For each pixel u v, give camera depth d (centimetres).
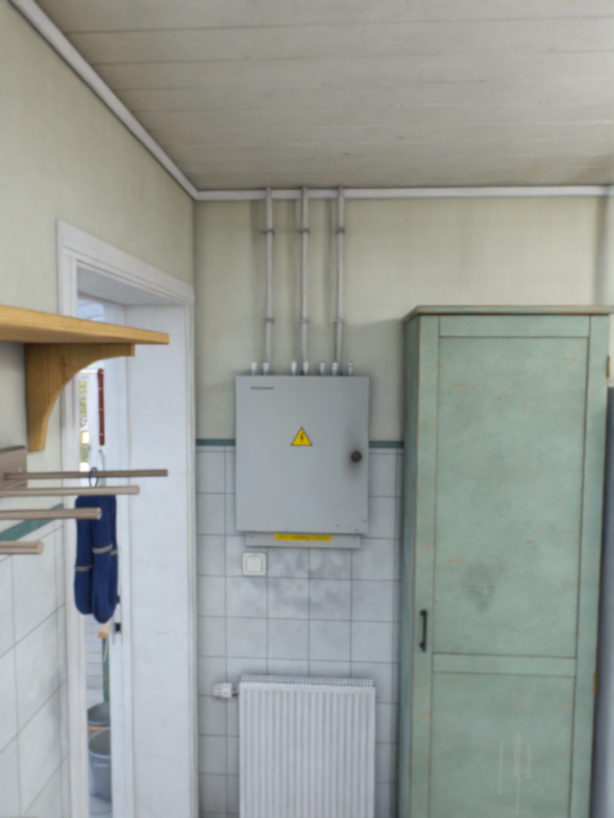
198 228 219.9
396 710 228.2
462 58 123.3
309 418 209.7
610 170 193.0
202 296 221.6
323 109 148.4
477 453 179.4
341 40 116.7
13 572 102.7
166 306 209.6
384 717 228.7
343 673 228.5
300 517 212.4
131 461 214.4
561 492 178.6
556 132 162.0
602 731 186.6
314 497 211.6
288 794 224.3
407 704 197.5
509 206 212.4
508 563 181.1
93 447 613.5
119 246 148.7
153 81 134.0
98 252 132.2
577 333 174.5
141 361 211.6
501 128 159.5
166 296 187.6
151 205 172.4
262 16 108.8
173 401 211.9
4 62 98.3
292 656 229.3
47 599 114.5
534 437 178.0
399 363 218.8
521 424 178.0
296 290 219.3
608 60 123.6
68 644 122.4
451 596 183.0
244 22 110.7
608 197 210.1
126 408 212.0
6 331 68.4
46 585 114.1
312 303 219.3
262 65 126.6
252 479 212.6
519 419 177.9
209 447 225.5
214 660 231.4
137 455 214.1
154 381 211.8
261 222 218.3
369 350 219.2
